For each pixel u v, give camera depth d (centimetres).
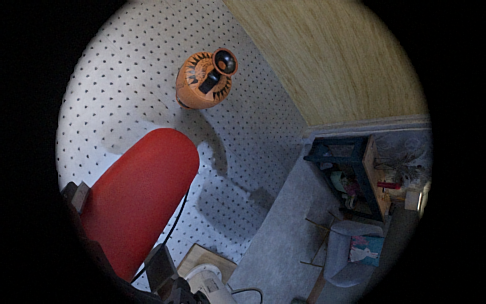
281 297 180.4
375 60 38.6
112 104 33.7
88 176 31.2
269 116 60.6
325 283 215.7
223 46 49.4
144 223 10.5
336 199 246.5
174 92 41.6
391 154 153.7
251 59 55.6
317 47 45.4
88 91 30.7
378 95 45.3
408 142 131.1
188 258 42.5
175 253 41.8
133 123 36.4
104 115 32.9
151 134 12.9
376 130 51.0
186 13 42.4
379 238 163.6
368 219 237.1
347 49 40.9
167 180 12.4
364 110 52.1
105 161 33.2
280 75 61.3
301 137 71.5
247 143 55.0
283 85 64.3
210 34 46.8
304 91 60.9
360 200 240.3
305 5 37.9
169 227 41.1
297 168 189.5
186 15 42.4
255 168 57.1
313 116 68.1
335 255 163.1
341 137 179.3
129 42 35.2
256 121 57.1
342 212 261.1
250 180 55.9
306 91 60.4
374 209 189.2
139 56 36.4
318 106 62.6
